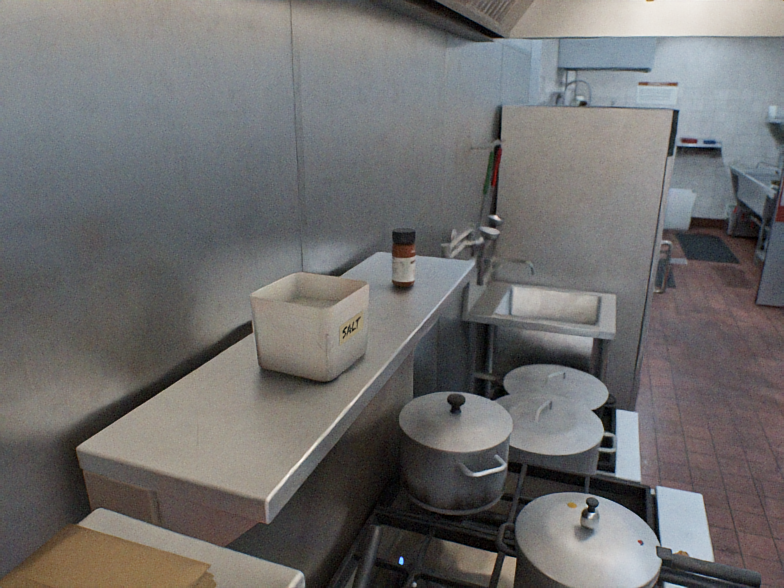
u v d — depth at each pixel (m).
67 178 0.610
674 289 5.743
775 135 7.852
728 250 7.220
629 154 2.600
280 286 0.856
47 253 0.598
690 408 3.529
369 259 1.375
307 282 0.893
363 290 0.824
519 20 2.134
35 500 0.616
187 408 0.717
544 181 2.766
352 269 1.296
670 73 8.069
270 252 1.014
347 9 1.178
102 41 0.629
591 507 0.937
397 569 1.130
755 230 7.869
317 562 1.063
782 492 2.754
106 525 0.482
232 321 0.931
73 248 0.628
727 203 8.325
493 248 3.109
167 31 0.719
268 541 0.877
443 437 1.238
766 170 7.926
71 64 0.596
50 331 0.612
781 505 2.664
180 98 0.757
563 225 2.799
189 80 0.769
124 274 0.703
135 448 0.634
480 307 2.609
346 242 1.312
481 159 2.565
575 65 5.871
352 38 1.216
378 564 1.143
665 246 7.417
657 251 2.690
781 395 3.677
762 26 1.880
